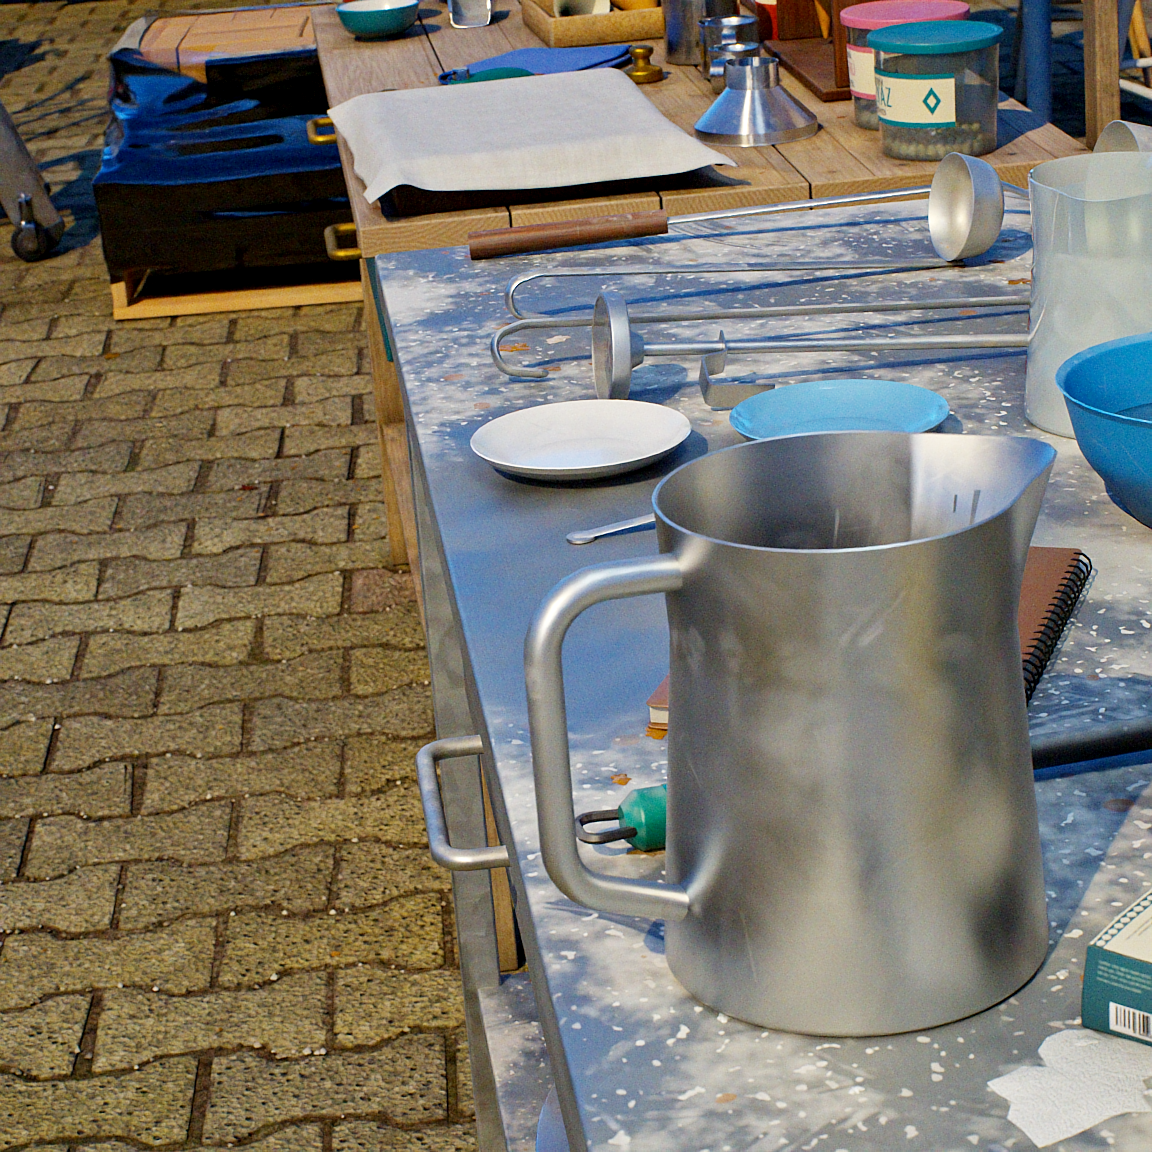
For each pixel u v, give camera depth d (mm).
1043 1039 910
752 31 2849
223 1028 2596
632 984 967
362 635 3515
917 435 969
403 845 2940
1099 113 2411
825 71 2806
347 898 2828
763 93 2563
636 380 1655
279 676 3406
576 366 1693
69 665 3496
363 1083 2482
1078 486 1419
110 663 3492
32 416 4555
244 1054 2546
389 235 2361
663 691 1179
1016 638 922
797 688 887
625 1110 889
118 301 5080
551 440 1545
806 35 2993
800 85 2811
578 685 1223
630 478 1485
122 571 3810
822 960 911
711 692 908
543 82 2669
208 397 4577
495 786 1166
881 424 1530
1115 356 1410
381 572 3726
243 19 5372
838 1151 857
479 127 2493
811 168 2443
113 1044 2580
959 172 1864
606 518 1427
